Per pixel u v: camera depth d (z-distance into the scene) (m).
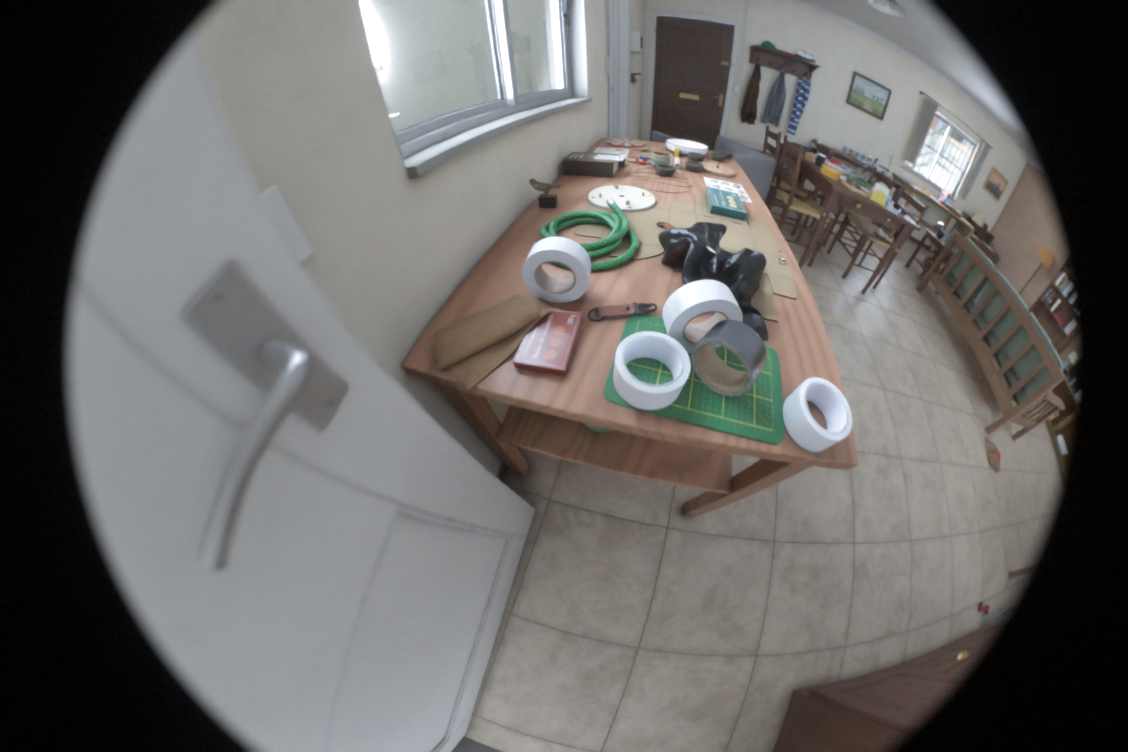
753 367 0.309
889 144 1.800
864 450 0.955
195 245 0.064
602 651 0.658
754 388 0.381
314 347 0.161
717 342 0.329
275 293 0.123
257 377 0.116
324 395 0.171
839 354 1.306
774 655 0.548
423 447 0.313
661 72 2.452
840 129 2.069
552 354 0.420
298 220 0.221
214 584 0.062
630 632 0.693
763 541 0.824
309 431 0.161
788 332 0.446
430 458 0.329
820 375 0.387
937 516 0.637
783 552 0.782
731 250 0.601
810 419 0.296
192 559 0.054
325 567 0.163
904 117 1.398
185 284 0.064
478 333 0.442
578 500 0.992
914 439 0.917
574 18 0.712
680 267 0.558
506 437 0.717
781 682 0.469
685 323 0.373
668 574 0.805
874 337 1.369
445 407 0.617
